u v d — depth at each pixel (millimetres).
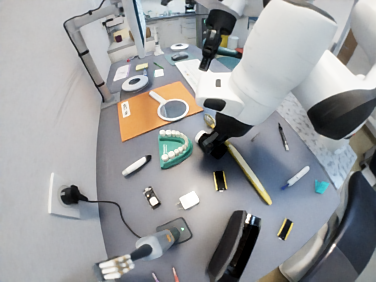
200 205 299
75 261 134
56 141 219
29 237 78
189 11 1943
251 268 202
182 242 252
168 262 225
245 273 198
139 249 90
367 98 65
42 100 185
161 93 539
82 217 220
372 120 1012
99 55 619
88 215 244
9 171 85
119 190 324
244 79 144
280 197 290
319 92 113
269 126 423
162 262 224
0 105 77
